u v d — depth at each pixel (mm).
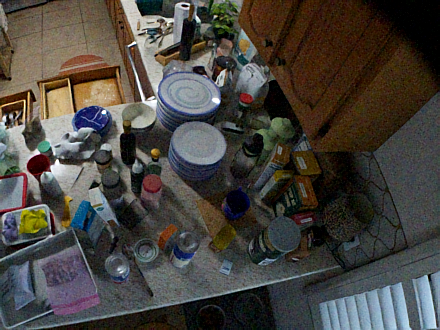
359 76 519
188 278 1220
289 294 1823
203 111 1181
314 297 1465
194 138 1188
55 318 1190
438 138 545
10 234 1085
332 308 1304
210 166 1175
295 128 1263
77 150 1275
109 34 2656
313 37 605
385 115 631
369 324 1063
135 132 1265
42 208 1133
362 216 994
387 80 480
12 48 2537
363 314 1071
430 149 594
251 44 1262
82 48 2608
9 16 2806
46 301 1012
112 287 1213
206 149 1177
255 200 1287
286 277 1222
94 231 1163
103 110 1307
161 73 1432
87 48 2607
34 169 1252
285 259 1230
